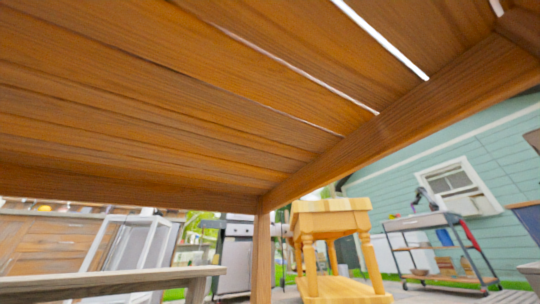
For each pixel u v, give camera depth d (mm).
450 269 2167
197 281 675
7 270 1384
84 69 243
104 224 1424
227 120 343
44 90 270
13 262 1415
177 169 523
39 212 1585
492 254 2809
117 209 2325
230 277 2004
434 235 3502
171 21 197
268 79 266
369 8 193
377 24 207
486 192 3008
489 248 2850
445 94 248
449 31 216
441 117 246
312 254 1293
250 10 191
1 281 463
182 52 227
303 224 1394
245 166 521
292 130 378
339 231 1905
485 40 223
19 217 1540
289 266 4329
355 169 368
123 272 635
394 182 4438
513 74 194
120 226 1857
